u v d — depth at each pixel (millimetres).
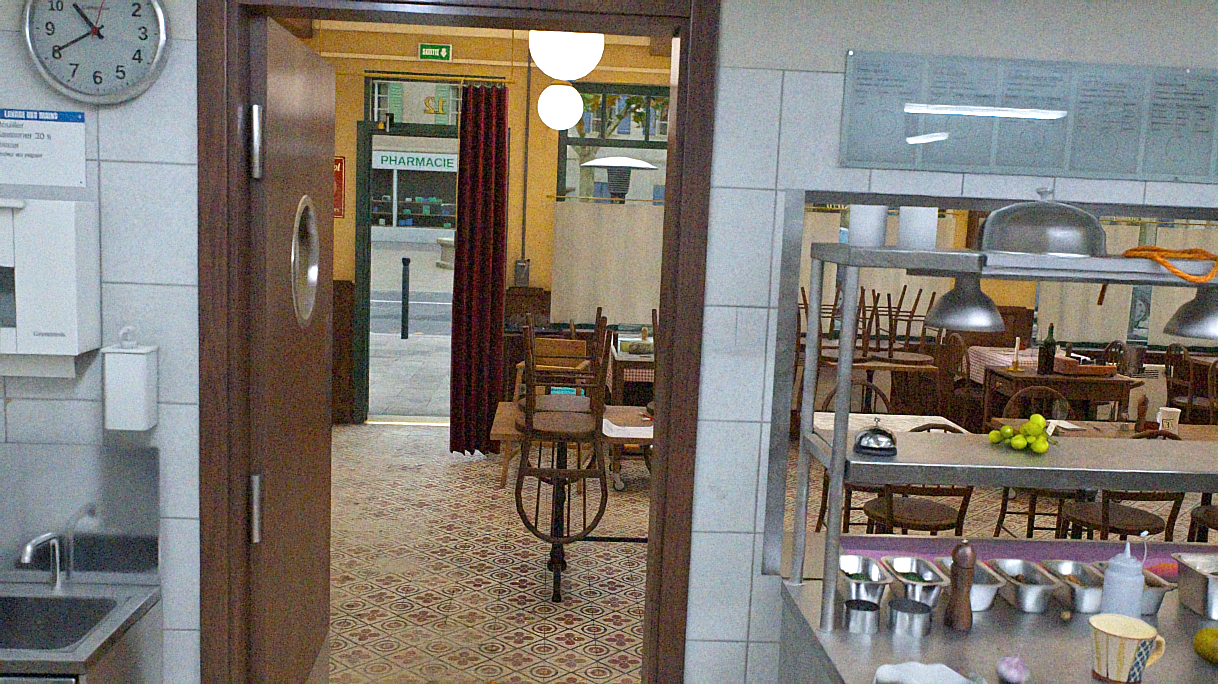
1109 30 2235
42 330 2087
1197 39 2246
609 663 3970
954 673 1806
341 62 7666
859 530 5790
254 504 2337
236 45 2151
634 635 4239
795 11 2198
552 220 7886
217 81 2145
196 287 2210
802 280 7945
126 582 2237
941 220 7974
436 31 7637
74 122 2152
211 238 2185
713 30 2181
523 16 2171
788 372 2293
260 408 2338
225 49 2139
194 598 2294
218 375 2221
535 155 7819
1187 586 2252
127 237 2190
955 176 2258
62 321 2087
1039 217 2016
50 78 2105
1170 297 8084
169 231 2192
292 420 2628
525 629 4253
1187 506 6590
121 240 2190
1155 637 1844
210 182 2170
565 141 7954
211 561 2271
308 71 2691
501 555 5130
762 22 2197
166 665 2310
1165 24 2239
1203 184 2287
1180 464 2089
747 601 2357
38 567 2224
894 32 2213
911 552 2544
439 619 4317
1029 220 2021
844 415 1991
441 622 4287
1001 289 8121
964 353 8172
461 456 7076
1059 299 8043
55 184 2166
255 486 2333
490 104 6728
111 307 2206
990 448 2162
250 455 2349
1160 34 2241
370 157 7805
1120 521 4509
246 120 2232
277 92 2350
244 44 2198
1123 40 2239
